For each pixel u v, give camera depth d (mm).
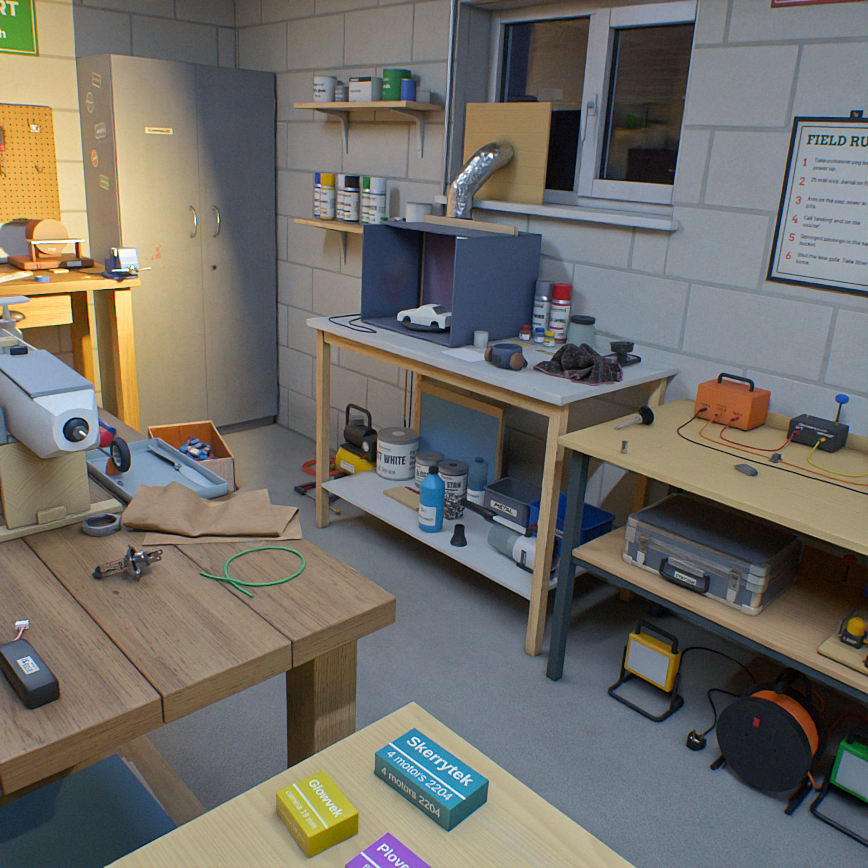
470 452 3120
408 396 3558
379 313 2996
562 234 2781
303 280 3989
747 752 1941
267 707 2171
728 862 1750
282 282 4131
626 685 2347
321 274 3866
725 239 2352
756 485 1860
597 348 2748
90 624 943
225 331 4013
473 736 2106
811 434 2131
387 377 3641
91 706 806
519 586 2472
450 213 2944
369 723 2133
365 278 2906
